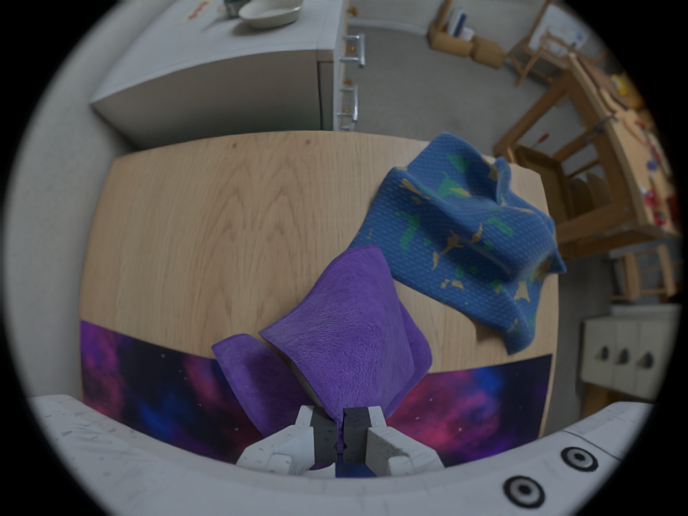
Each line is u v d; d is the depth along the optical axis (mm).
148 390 196
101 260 222
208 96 230
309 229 236
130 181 243
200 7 212
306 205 240
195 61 177
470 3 1088
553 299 230
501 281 222
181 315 216
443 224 220
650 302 1156
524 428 198
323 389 73
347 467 192
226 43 183
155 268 223
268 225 235
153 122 253
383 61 1427
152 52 187
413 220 234
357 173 248
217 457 186
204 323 216
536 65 1462
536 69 1504
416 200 220
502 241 192
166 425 189
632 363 626
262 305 222
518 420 201
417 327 210
